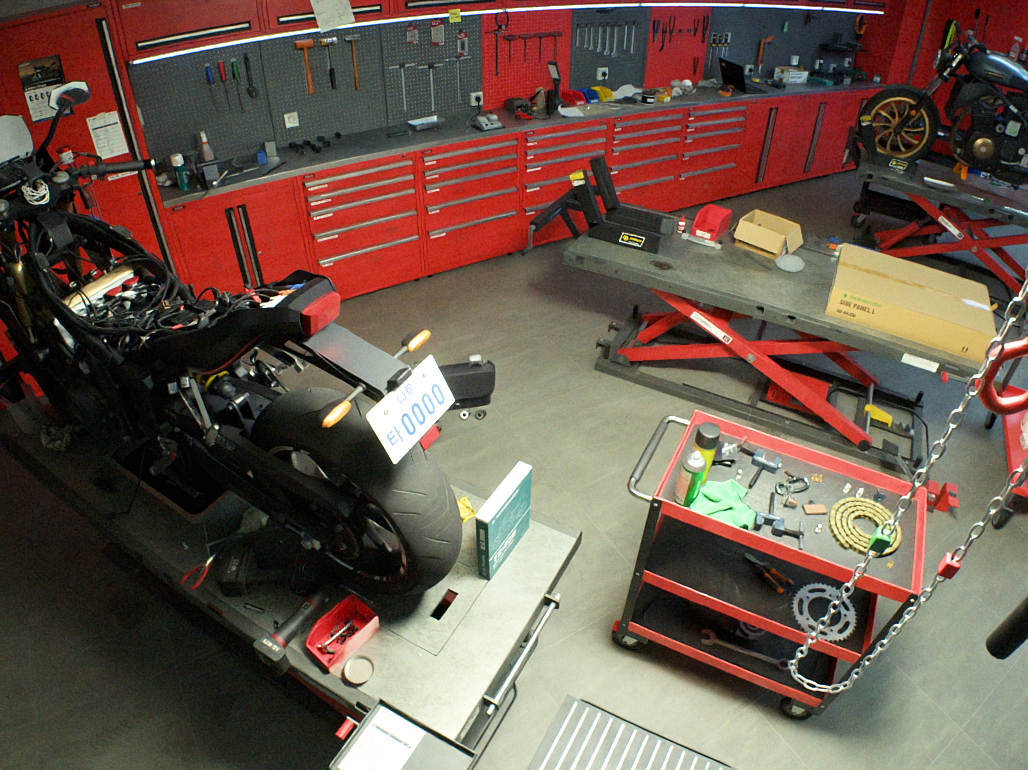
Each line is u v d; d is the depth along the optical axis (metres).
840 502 1.724
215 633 2.261
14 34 2.333
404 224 4.041
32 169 1.511
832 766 1.917
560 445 3.152
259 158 3.512
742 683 2.183
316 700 2.080
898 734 1.981
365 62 3.754
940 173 4.339
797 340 3.008
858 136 4.327
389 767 1.111
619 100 4.639
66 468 2.043
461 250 4.392
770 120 5.251
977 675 2.125
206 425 1.422
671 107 4.615
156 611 2.369
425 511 1.369
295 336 1.225
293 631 1.570
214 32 2.985
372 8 3.313
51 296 1.504
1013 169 3.787
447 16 3.819
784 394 3.307
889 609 2.393
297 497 1.499
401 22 3.696
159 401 1.553
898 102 6.147
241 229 3.490
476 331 3.912
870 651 1.633
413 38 3.775
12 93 2.464
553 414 3.329
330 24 3.242
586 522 2.780
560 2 3.871
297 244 3.729
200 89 3.318
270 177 3.408
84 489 1.972
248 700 2.111
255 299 1.383
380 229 3.971
